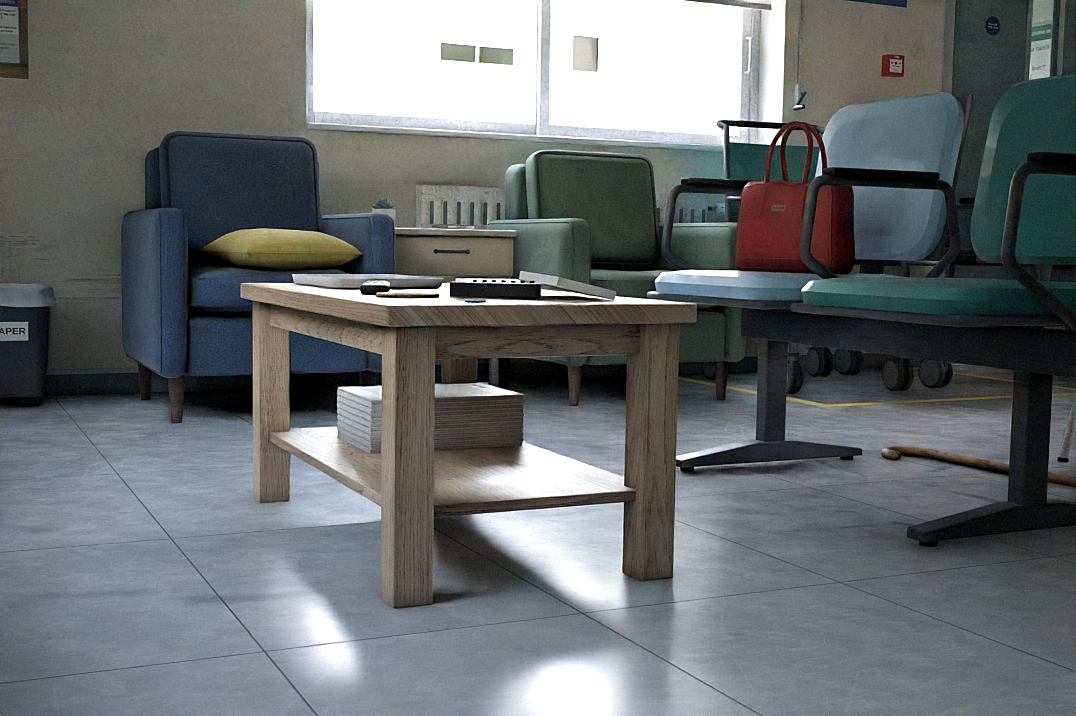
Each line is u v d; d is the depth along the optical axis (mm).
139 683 1511
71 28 4162
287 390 2557
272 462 2556
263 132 4453
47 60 4140
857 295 2357
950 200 2752
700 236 4471
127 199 4280
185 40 4317
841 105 5488
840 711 1458
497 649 1660
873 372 5493
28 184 4147
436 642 1685
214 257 3826
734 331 4341
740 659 1636
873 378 5237
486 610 1836
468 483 2043
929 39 5660
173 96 4315
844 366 5337
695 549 2227
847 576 2060
